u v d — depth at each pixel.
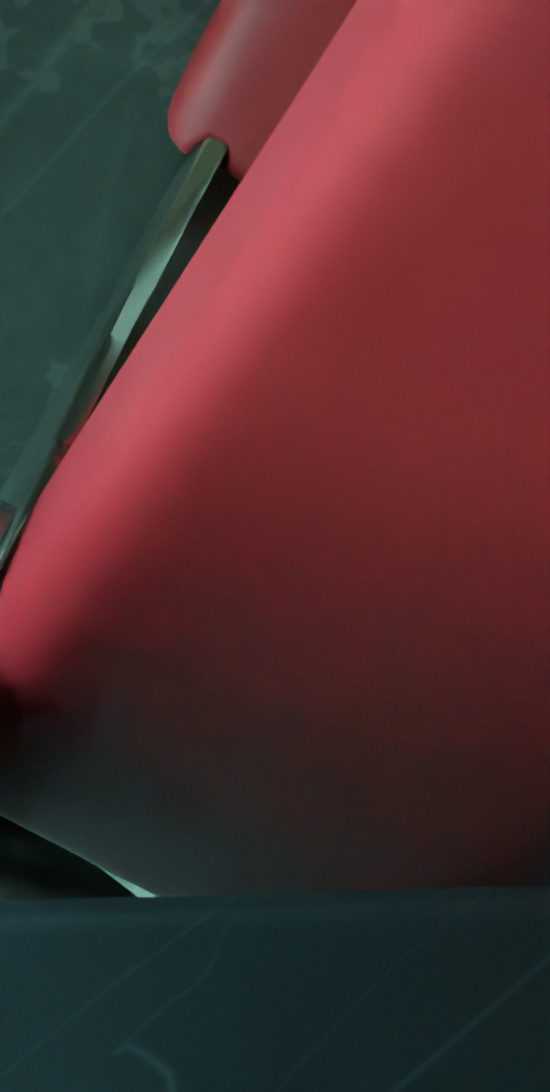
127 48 0.181
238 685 0.107
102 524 0.103
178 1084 0.079
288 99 0.166
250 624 0.103
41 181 0.185
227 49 0.166
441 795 0.108
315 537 0.098
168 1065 0.079
